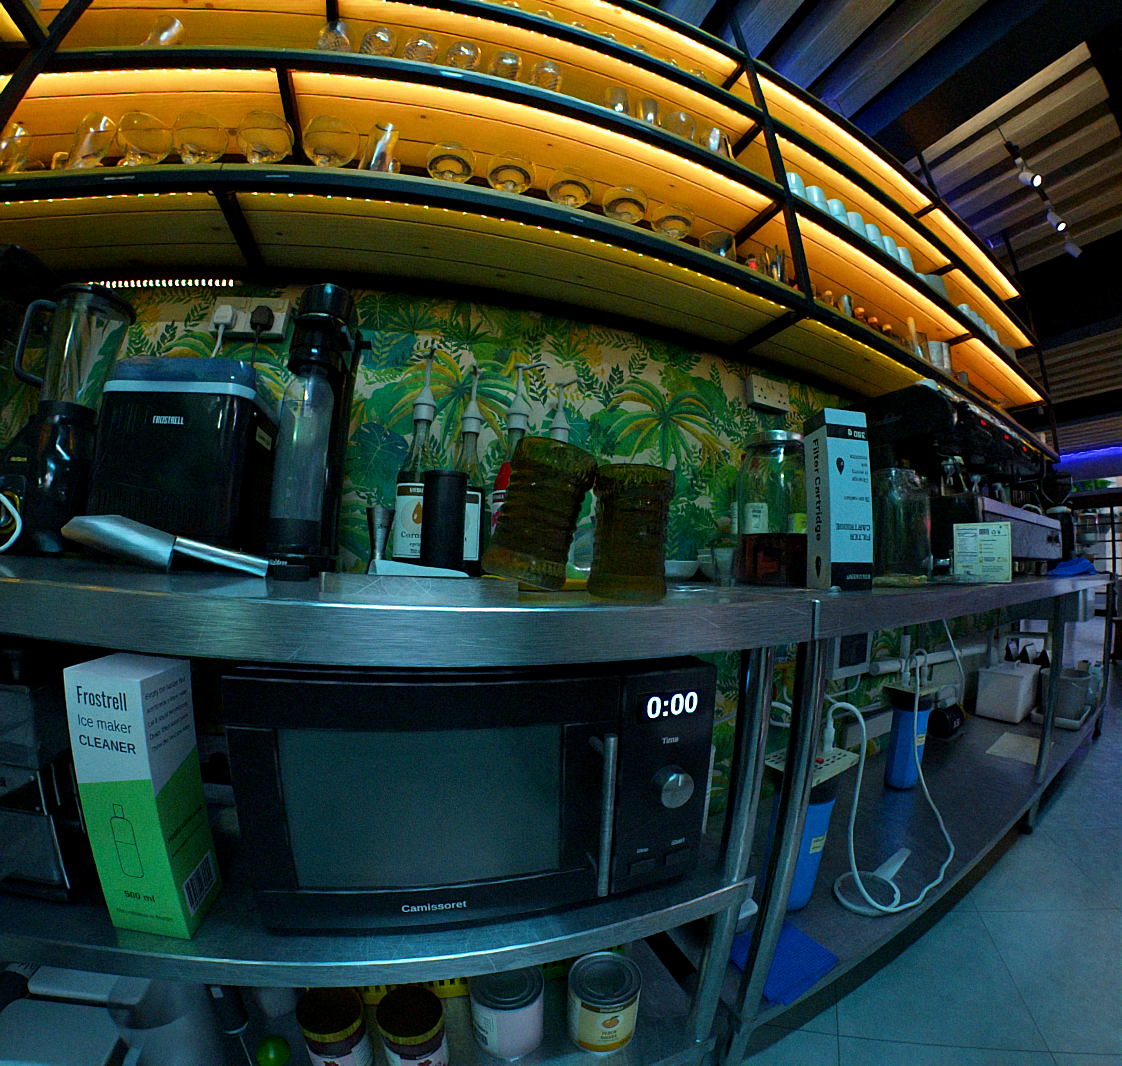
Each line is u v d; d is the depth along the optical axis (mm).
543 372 1000
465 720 353
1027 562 1615
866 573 575
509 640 321
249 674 301
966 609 569
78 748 227
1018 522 942
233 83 534
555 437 919
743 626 395
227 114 602
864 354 1086
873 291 1255
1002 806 816
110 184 405
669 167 885
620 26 904
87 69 374
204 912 269
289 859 289
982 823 773
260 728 295
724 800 1116
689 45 949
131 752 244
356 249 752
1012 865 754
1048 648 1350
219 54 454
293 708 305
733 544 1156
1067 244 1453
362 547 848
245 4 527
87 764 228
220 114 596
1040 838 815
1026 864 736
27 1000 198
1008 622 1432
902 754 1056
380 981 274
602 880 340
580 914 371
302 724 307
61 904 206
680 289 907
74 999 248
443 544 647
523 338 987
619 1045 387
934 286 1230
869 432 1133
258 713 295
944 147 1357
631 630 355
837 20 943
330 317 529
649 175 919
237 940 255
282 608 268
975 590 585
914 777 1032
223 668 730
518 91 663
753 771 422
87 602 213
